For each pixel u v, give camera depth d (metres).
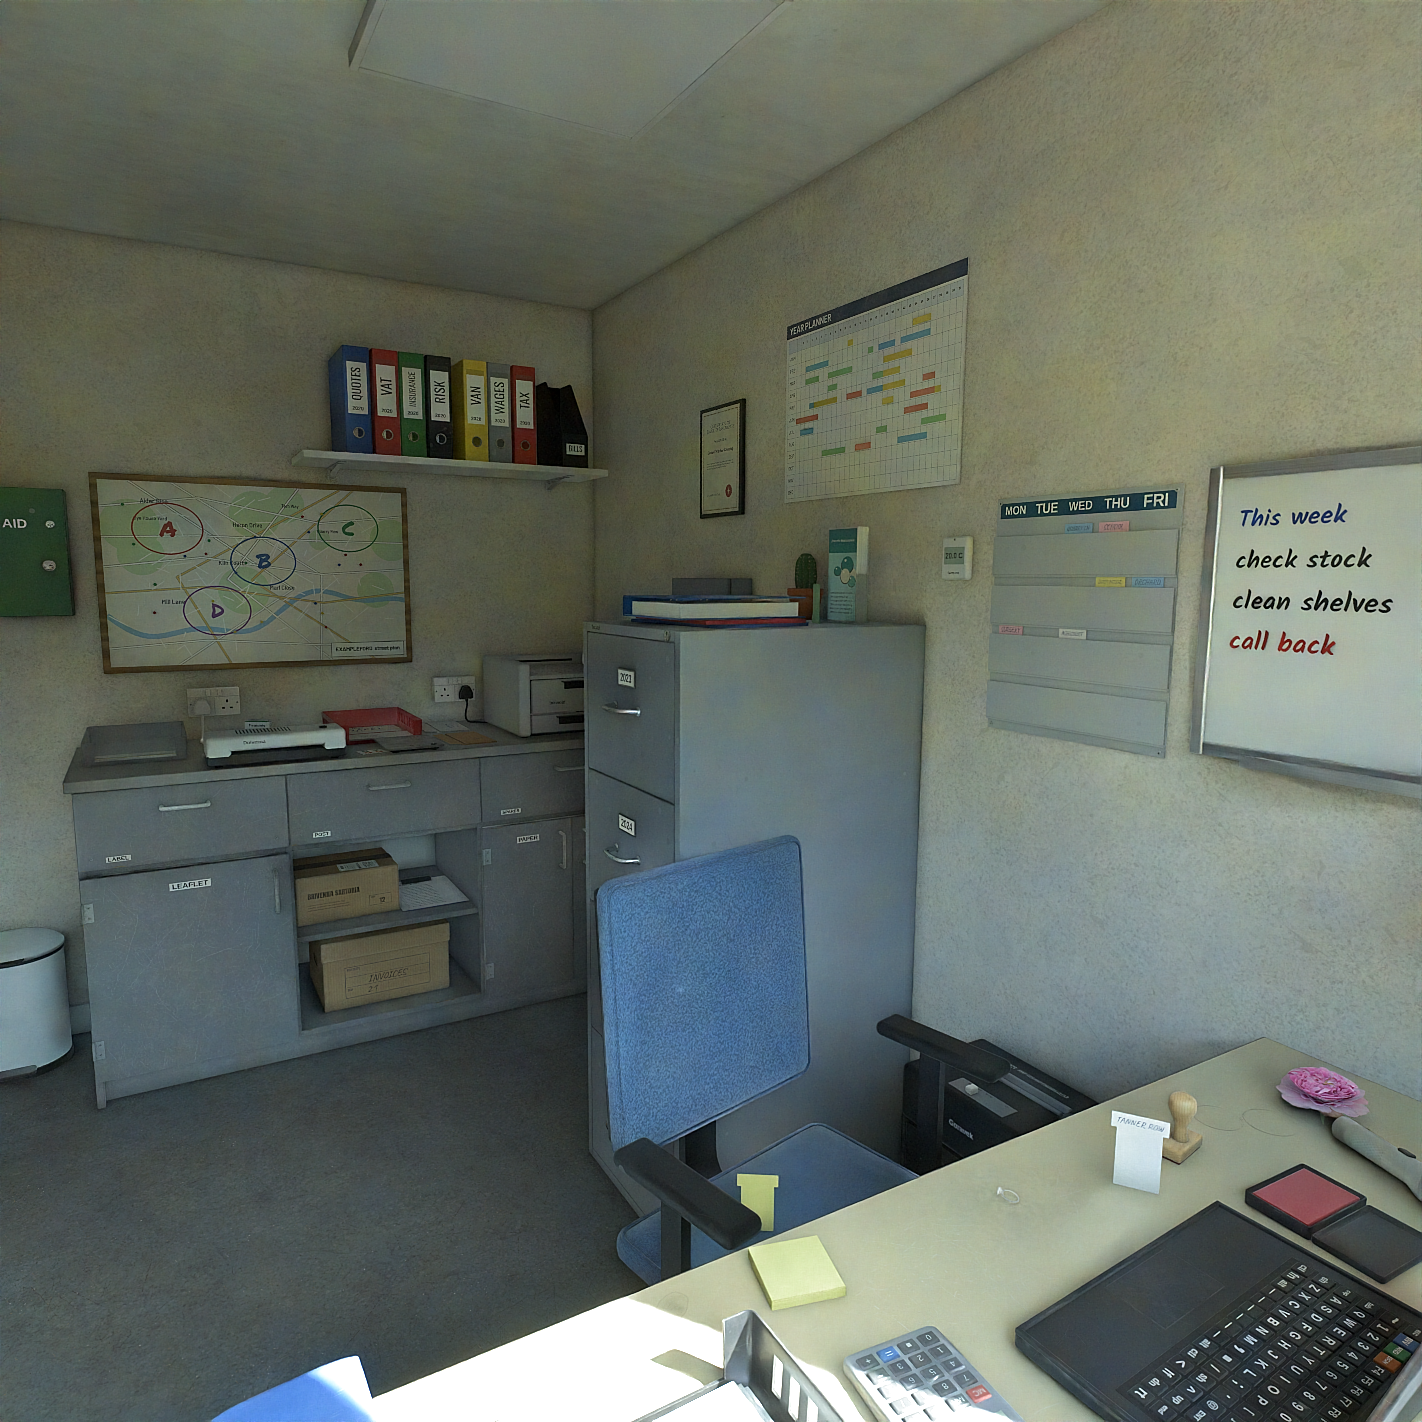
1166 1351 0.841
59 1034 2.778
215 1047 2.672
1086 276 1.711
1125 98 1.624
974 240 1.931
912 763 2.144
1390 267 1.299
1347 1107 1.229
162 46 1.789
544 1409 0.801
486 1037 2.974
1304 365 1.403
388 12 1.624
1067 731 1.795
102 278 2.795
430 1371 1.724
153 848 2.537
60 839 2.907
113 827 2.485
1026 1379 0.834
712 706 1.864
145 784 2.497
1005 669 1.914
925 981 2.193
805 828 2.014
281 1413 0.717
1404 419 1.296
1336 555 1.368
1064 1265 0.973
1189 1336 0.858
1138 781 1.683
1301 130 1.386
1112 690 1.711
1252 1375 0.814
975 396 1.955
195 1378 1.706
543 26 1.662
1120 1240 1.011
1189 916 1.615
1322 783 1.417
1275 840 1.482
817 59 1.820
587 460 3.331
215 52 1.808
